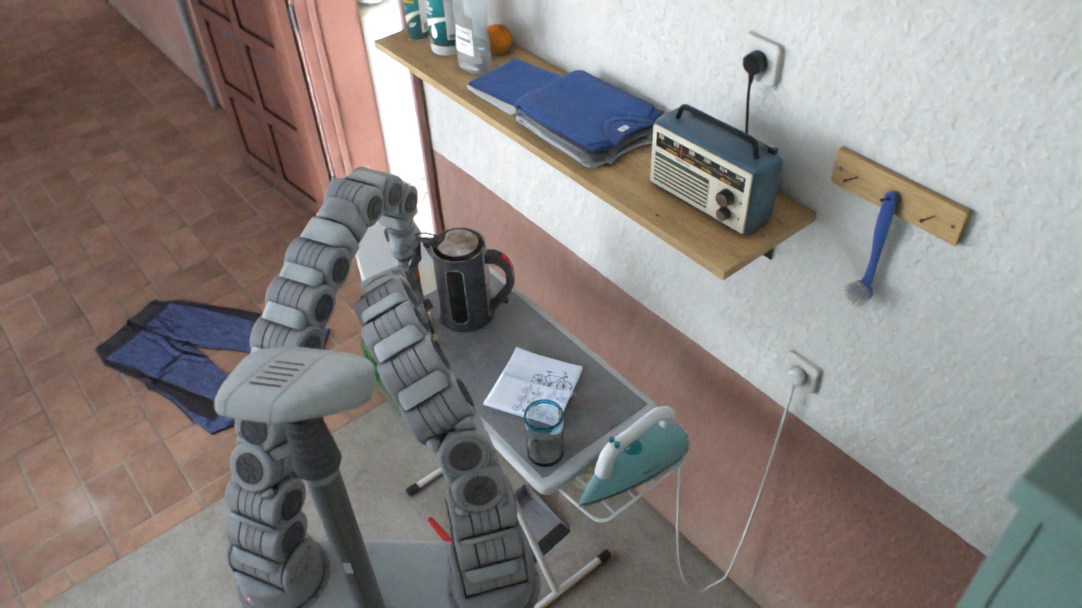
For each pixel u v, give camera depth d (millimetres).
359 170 1659
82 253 3895
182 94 4897
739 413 2180
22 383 3332
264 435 1507
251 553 1614
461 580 1592
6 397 3283
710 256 1572
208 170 4336
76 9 5774
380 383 3227
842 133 1521
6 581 2721
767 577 2453
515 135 1893
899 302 1598
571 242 2445
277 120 3754
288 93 3517
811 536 2182
